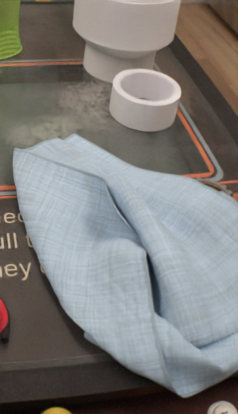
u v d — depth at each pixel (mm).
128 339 437
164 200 584
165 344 427
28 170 619
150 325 440
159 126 724
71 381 434
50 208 580
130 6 725
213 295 479
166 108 707
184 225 558
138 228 512
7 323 467
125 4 725
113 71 821
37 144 685
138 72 771
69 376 438
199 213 553
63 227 558
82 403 468
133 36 753
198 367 415
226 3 2464
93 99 793
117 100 732
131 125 729
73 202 596
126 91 785
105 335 446
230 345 447
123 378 434
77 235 554
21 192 601
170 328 436
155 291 496
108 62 816
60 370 443
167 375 411
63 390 427
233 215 549
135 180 619
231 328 455
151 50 773
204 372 416
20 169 622
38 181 610
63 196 599
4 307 482
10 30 879
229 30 2516
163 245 488
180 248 498
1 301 488
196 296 463
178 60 911
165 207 579
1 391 426
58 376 438
